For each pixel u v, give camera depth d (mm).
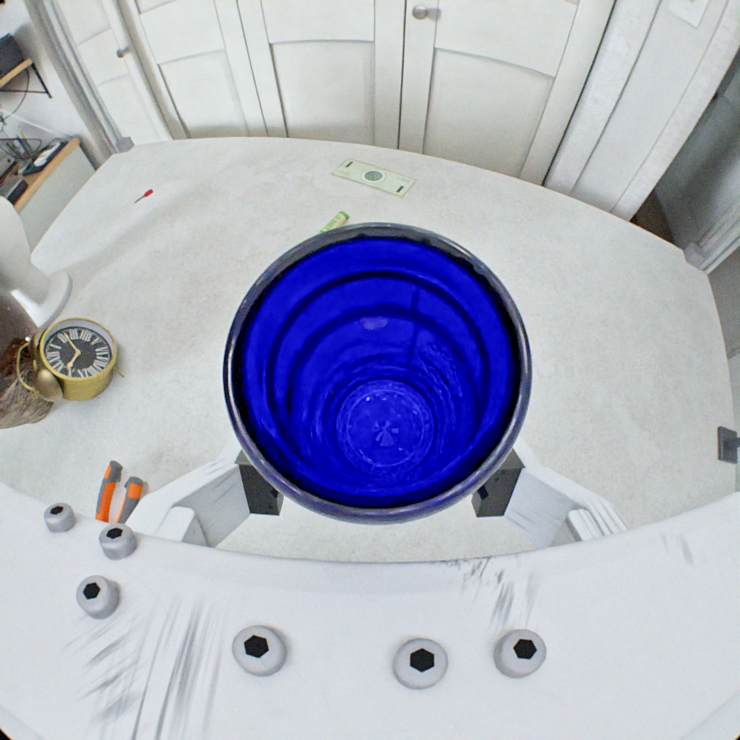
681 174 1344
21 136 691
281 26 459
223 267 485
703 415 386
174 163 616
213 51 525
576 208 547
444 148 690
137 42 462
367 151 597
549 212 537
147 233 526
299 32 472
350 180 558
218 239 509
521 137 594
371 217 520
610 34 288
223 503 70
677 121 352
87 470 361
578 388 408
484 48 433
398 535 345
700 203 1194
